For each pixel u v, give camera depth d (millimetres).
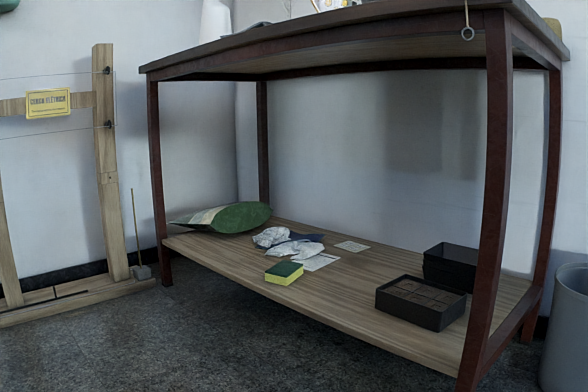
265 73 1701
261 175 1832
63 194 1501
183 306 1408
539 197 1040
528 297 944
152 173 1471
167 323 1282
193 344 1161
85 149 1540
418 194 1354
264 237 1447
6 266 1192
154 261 1832
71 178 1516
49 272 1482
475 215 1208
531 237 1075
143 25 1610
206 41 1111
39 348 1055
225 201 2078
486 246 607
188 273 1715
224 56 1030
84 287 1451
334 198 1641
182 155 1868
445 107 1221
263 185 1835
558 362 777
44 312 1253
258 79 1722
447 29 587
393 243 1464
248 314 1357
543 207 1035
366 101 1444
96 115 1373
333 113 1568
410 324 871
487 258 608
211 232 1612
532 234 1072
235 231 1539
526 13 531
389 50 1044
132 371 1002
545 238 975
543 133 999
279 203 1894
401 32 651
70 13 1370
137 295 1485
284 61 1312
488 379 920
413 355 754
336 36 755
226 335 1218
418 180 1345
